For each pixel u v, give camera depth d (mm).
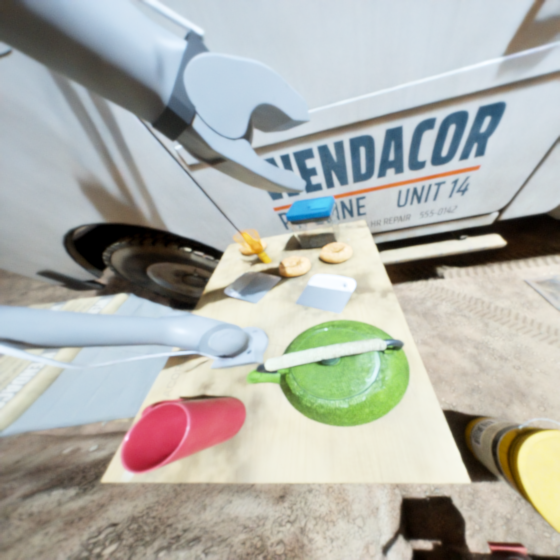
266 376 194
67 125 473
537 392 813
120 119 469
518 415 776
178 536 468
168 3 333
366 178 638
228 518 501
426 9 354
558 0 354
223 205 698
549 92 470
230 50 383
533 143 573
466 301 1169
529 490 426
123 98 122
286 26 361
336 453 221
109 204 670
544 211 819
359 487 605
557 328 967
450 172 638
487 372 897
